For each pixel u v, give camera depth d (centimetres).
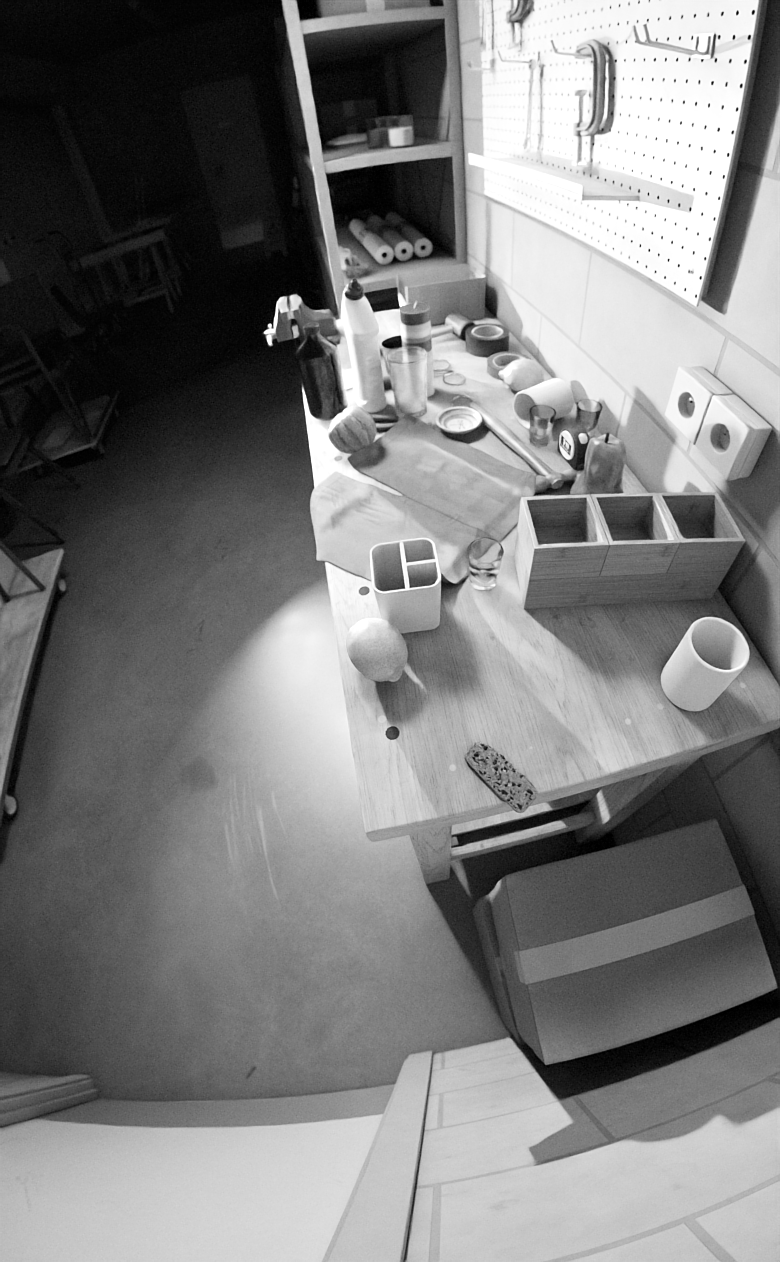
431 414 102.6
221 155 485.3
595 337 84.8
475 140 103.9
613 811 100.5
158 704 172.7
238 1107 92.5
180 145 464.4
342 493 89.8
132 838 144.5
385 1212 32.7
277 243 501.1
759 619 60.6
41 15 205.3
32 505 265.3
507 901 69.9
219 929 126.7
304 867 135.1
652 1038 69.1
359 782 58.9
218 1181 52.7
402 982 114.6
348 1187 48.8
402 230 163.0
